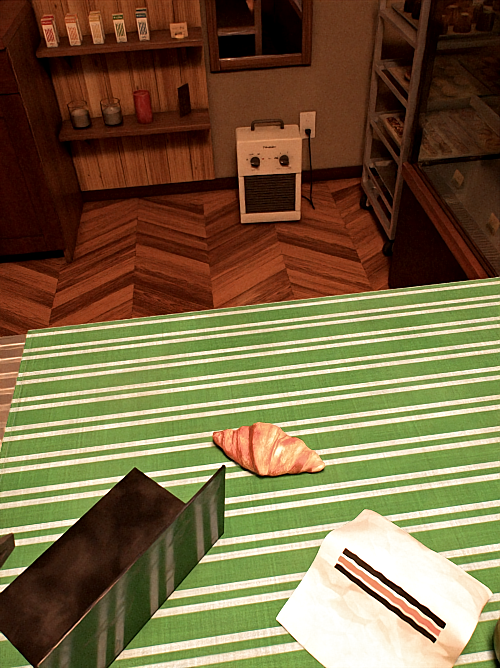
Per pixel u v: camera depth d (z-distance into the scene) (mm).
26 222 2225
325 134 2661
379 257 2330
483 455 695
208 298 2178
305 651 543
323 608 566
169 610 575
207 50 2363
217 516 586
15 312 2159
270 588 587
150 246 2448
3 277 2324
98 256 2408
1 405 784
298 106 2560
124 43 2159
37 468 705
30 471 702
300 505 655
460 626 510
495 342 835
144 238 2495
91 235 2528
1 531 645
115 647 528
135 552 617
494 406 749
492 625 554
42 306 2179
